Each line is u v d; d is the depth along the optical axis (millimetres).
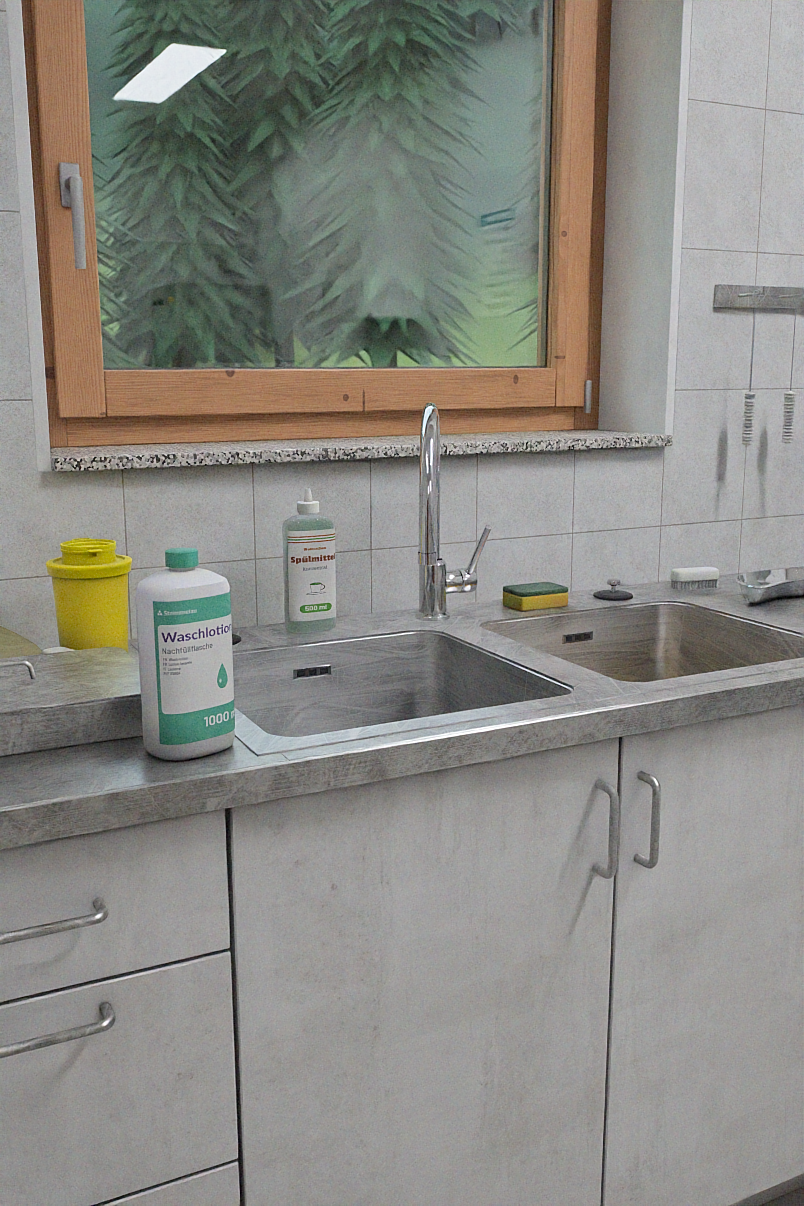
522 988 1382
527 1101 1420
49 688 1225
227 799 1128
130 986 1147
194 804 1113
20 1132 1122
